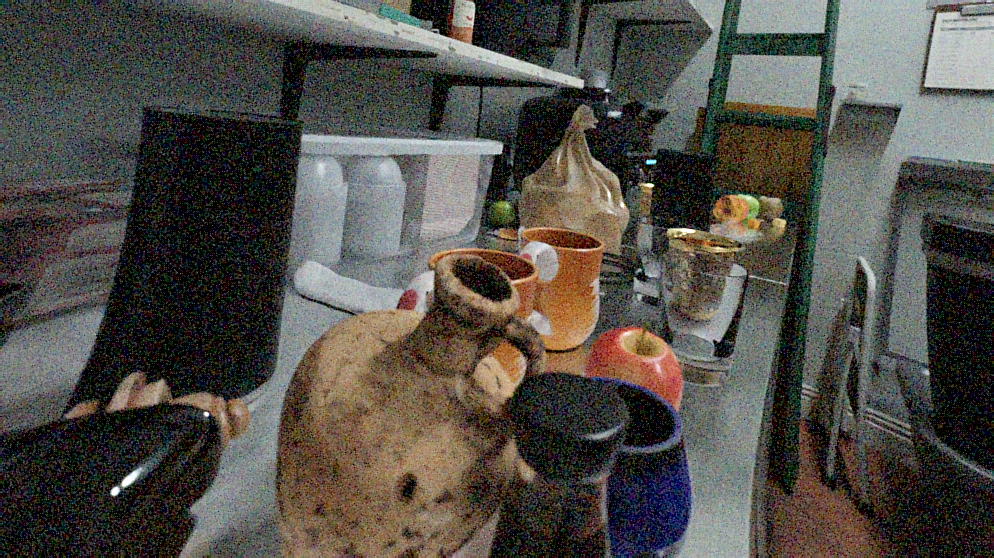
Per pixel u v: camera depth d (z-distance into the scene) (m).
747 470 0.359
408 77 1.200
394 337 0.250
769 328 0.640
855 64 2.093
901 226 1.998
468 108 1.420
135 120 0.732
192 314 0.332
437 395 0.229
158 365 0.330
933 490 1.605
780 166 1.883
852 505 1.705
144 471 0.199
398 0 0.823
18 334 0.466
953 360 1.415
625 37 2.469
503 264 0.446
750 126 1.961
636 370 0.360
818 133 1.686
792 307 1.815
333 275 0.608
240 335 0.351
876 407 2.021
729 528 0.309
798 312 1.677
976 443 1.409
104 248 0.493
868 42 2.075
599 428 0.201
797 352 1.670
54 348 0.440
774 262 1.012
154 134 0.331
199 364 0.337
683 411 0.422
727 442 0.387
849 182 2.084
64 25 0.673
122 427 0.208
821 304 2.111
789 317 1.818
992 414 1.390
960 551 1.465
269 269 0.365
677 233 0.633
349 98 1.057
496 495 0.226
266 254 0.361
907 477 1.919
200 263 0.332
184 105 0.781
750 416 0.428
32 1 0.656
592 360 0.379
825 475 1.752
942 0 1.973
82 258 0.481
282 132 0.362
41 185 0.517
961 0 1.951
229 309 0.343
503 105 1.577
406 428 0.214
